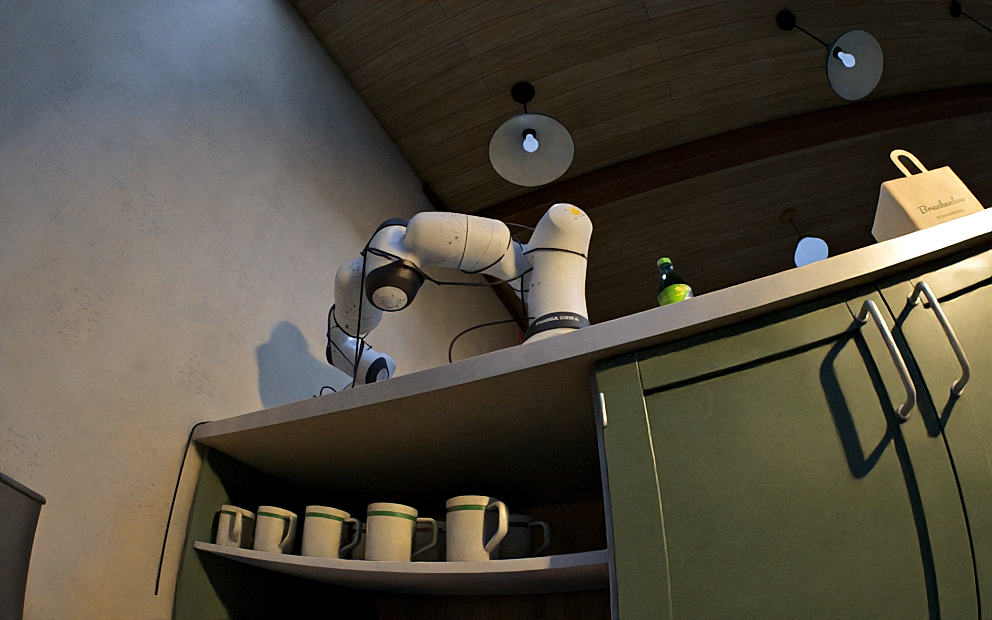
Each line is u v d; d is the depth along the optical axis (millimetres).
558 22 1708
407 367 1850
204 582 732
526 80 1968
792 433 385
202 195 1043
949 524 226
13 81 457
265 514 736
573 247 814
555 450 798
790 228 2610
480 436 745
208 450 875
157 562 668
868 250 407
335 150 1725
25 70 484
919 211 464
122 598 554
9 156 484
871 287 403
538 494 1044
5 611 216
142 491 700
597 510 1054
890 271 391
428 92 2026
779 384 421
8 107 460
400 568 537
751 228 2649
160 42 898
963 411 268
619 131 2175
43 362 555
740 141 2004
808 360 415
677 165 2147
